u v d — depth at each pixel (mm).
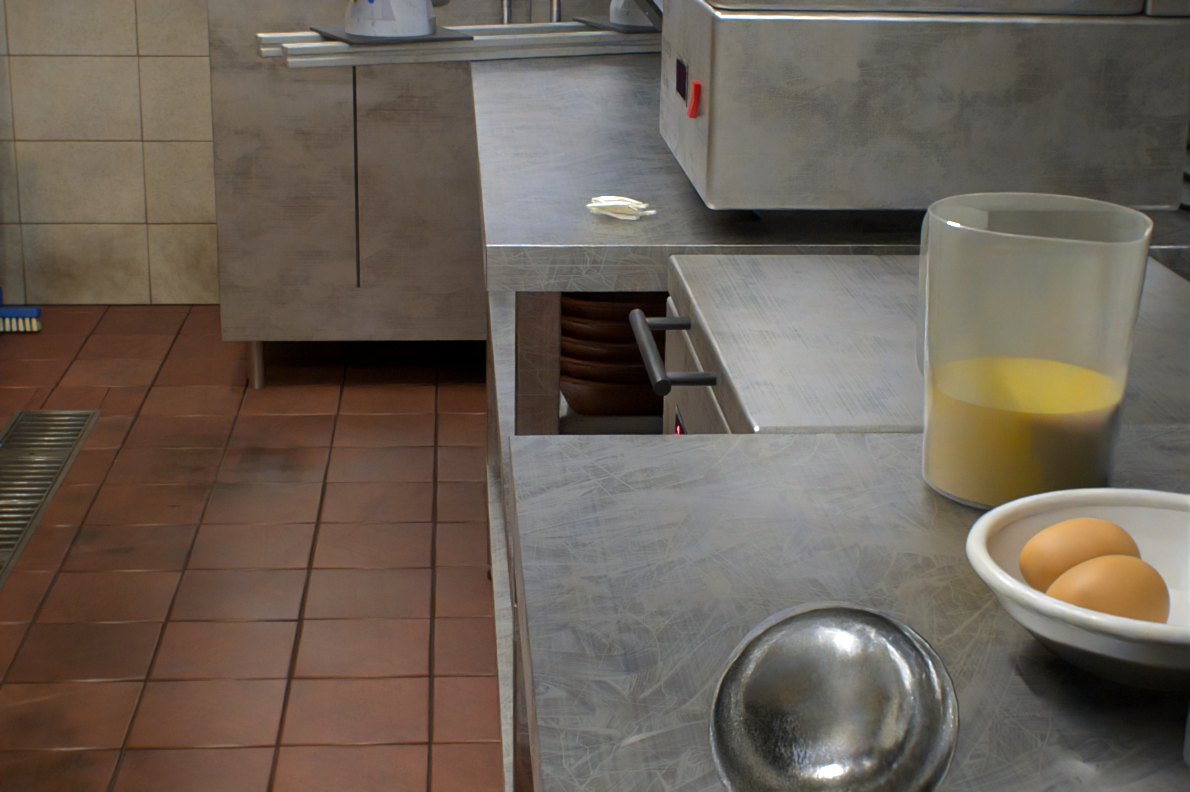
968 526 966
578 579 890
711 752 649
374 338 3873
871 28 1567
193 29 4436
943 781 711
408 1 2607
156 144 4510
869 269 1500
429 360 4216
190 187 4548
